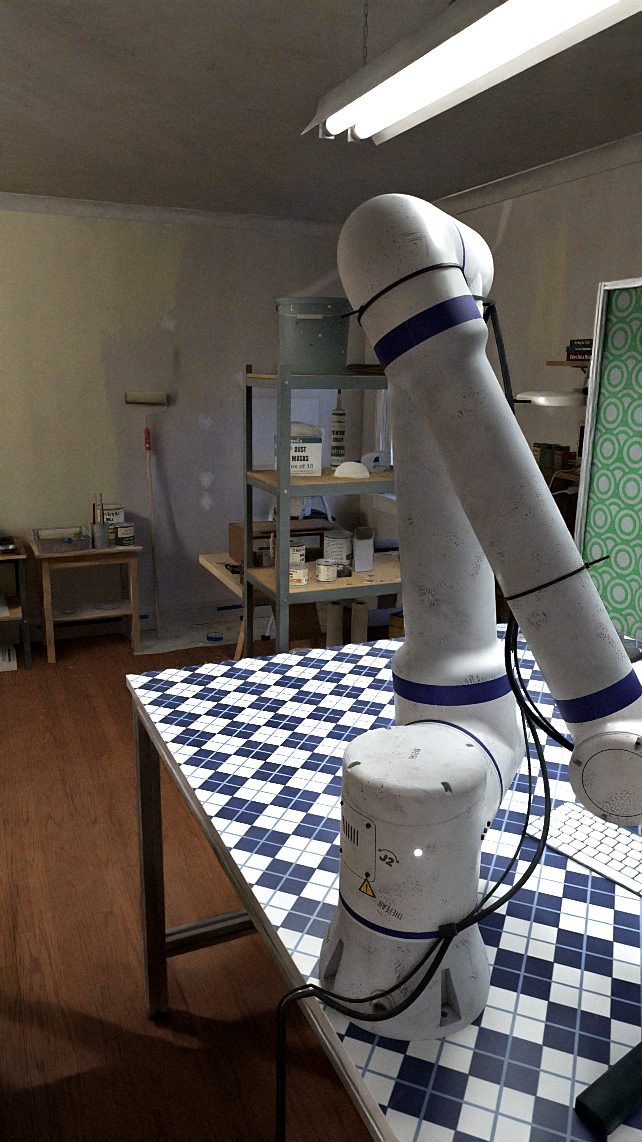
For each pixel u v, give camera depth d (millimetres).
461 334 782
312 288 4945
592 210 3256
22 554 4179
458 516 956
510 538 801
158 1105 1814
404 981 849
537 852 961
